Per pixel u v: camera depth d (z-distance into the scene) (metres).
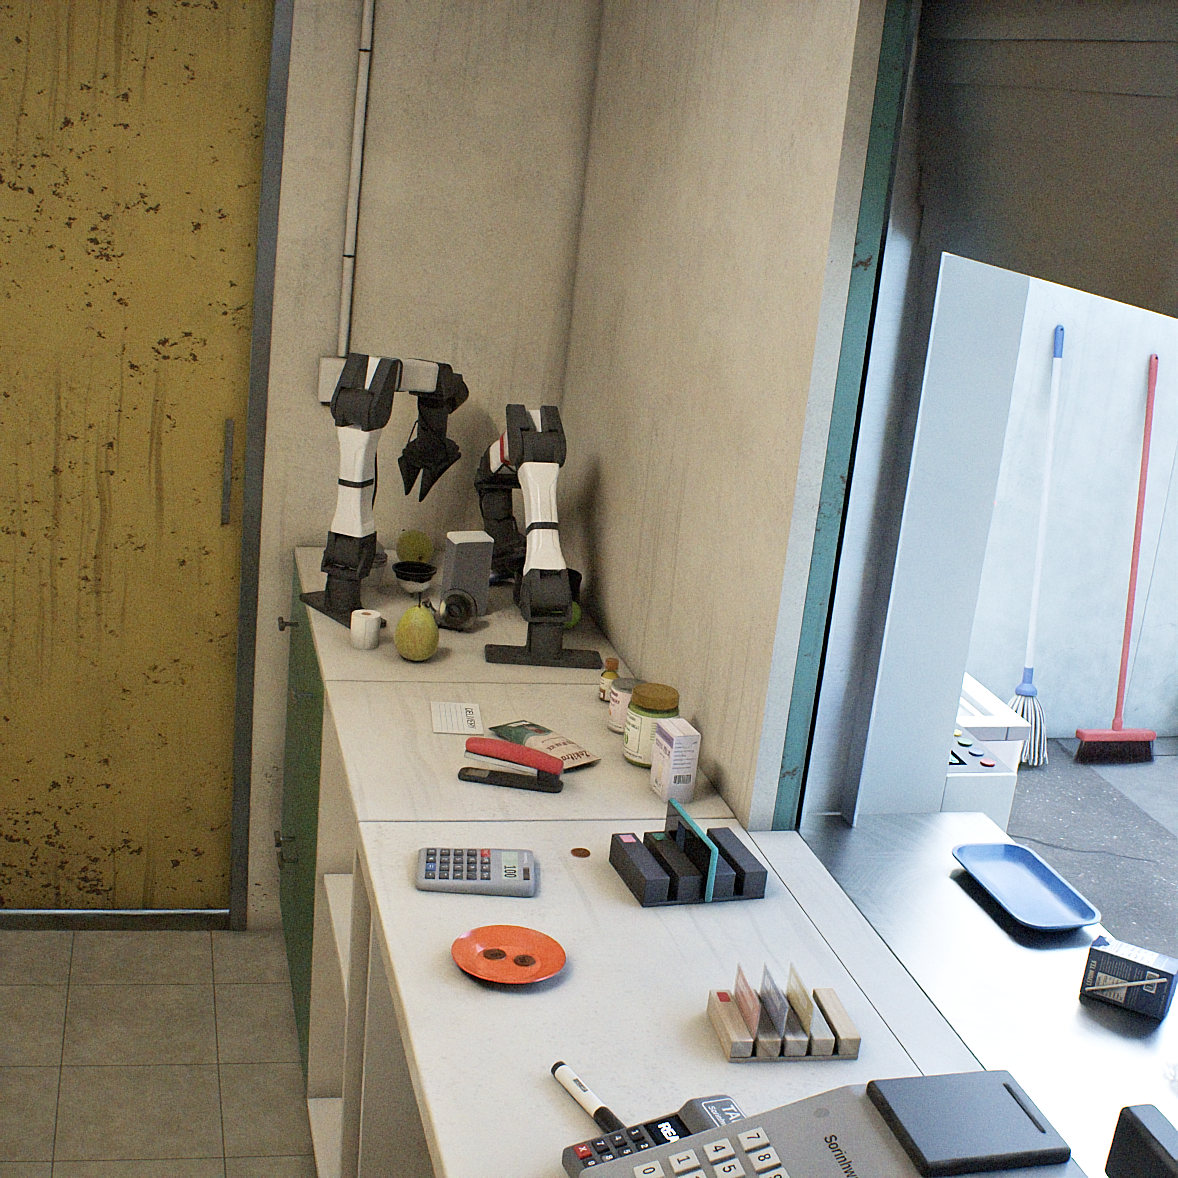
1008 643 5.198
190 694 3.498
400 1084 2.287
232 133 3.177
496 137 3.231
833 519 2.168
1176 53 1.502
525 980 1.798
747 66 2.362
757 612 2.266
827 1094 1.318
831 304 2.078
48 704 3.424
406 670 2.739
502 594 3.203
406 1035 1.714
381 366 2.884
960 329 2.226
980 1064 1.750
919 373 2.153
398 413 3.349
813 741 2.262
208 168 3.185
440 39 3.146
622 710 2.558
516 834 2.186
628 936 1.950
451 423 3.383
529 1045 1.699
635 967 1.880
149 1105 2.937
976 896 2.147
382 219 3.223
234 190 3.211
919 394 2.151
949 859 2.250
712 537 2.461
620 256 3.011
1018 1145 1.238
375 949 2.213
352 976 2.242
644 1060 1.695
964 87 1.949
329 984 2.800
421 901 1.976
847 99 2.002
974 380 2.254
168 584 3.415
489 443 3.417
